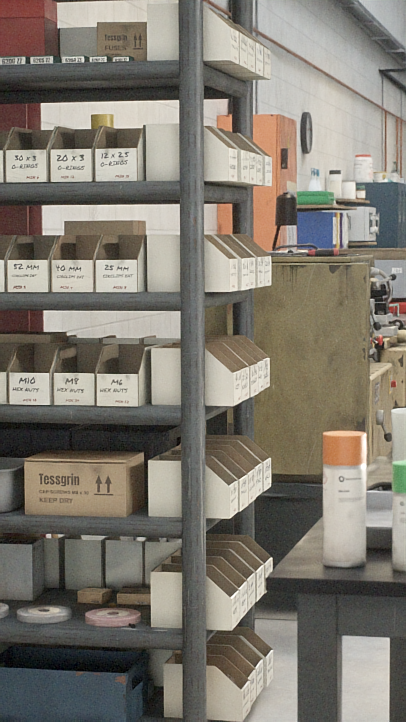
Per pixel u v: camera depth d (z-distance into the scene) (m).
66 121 6.729
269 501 6.165
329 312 6.038
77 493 4.621
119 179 4.509
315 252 6.188
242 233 5.122
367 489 3.319
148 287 4.566
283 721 4.902
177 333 8.614
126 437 4.933
